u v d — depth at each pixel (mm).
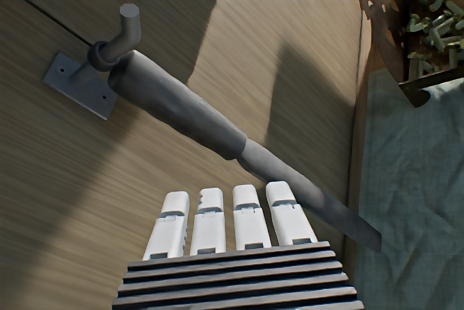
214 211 209
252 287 121
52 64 255
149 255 165
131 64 233
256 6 445
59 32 267
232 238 345
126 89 237
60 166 249
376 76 569
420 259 402
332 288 117
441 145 449
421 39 484
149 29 324
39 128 244
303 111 472
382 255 432
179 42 346
